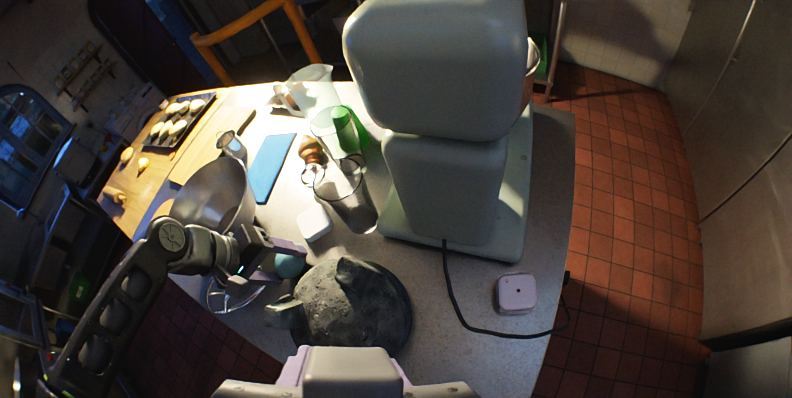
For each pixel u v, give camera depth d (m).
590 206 1.346
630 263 1.147
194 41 1.395
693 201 1.140
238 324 0.538
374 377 0.078
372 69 0.194
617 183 1.355
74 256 1.912
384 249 0.542
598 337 1.050
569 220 0.477
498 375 0.394
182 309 1.664
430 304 0.476
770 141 0.402
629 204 1.280
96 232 2.162
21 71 0.854
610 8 1.274
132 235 0.790
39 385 0.095
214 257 0.355
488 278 0.471
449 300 0.471
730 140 0.704
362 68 0.199
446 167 0.286
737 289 0.579
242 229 0.398
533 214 0.502
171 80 2.223
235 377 1.367
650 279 1.073
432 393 0.107
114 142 1.855
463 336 0.438
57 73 1.249
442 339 0.444
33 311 0.972
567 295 1.186
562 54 1.871
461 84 0.182
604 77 1.751
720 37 0.605
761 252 0.462
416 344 0.450
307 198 0.644
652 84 1.567
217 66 1.639
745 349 0.465
